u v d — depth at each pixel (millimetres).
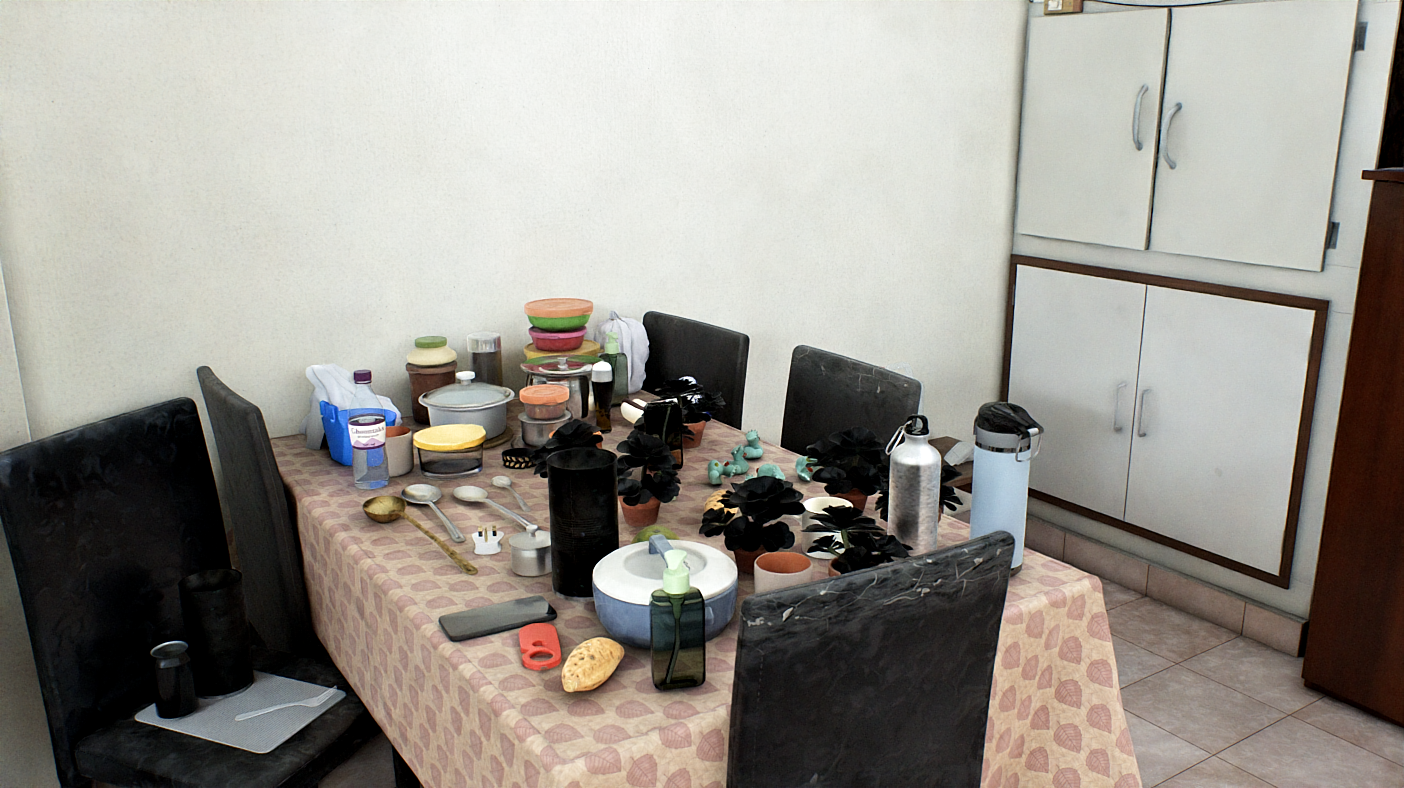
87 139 2162
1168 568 3326
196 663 1938
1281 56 2811
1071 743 1720
